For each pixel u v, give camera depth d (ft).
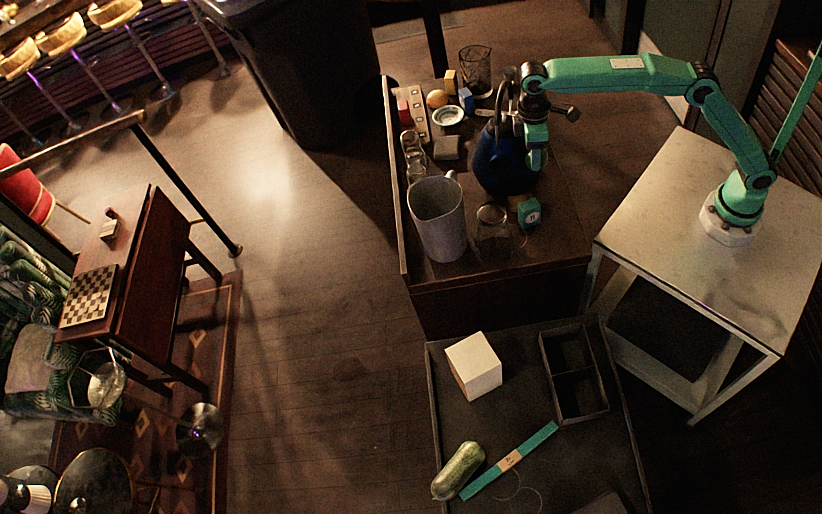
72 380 5.442
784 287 3.389
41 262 5.393
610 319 5.310
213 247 8.516
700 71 2.557
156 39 11.568
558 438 3.102
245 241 8.411
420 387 6.376
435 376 3.523
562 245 3.645
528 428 3.183
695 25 6.363
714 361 4.980
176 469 6.387
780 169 5.056
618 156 7.721
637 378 5.797
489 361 3.052
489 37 10.261
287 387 6.763
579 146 8.000
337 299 7.366
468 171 4.230
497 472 2.989
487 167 3.771
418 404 6.259
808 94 2.984
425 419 6.134
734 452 5.013
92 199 10.348
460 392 3.421
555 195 3.905
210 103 11.224
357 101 9.175
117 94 13.001
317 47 7.371
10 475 5.259
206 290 8.001
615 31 8.955
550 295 4.059
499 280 3.768
